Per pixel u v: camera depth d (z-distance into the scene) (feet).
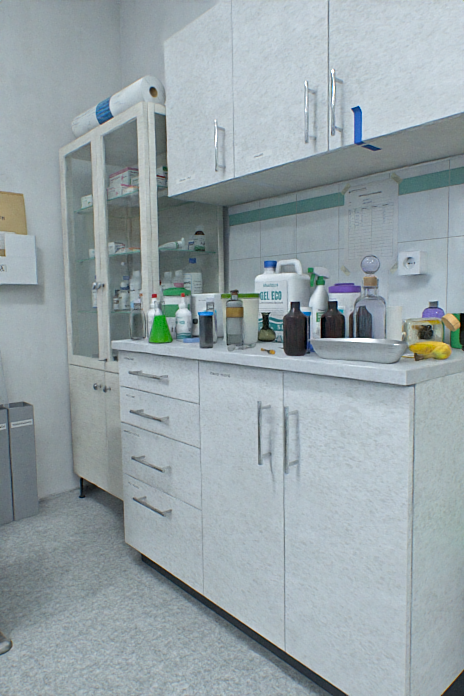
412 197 5.209
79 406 8.397
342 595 3.884
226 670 4.658
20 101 8.141
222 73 5.677
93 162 7.431
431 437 3.568
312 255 6.240
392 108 4.168
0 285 8.092
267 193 6.475
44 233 8.516
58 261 8.703
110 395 7.550
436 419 3.604
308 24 4.743
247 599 4.735
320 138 4.733
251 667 4.691
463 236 4.850
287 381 4.156
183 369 5.244
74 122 7.788
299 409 4.079
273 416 4.307
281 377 4.204
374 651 3.698
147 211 6.490
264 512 4.476
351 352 3.795
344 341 3.813
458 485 3.910
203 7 7.471
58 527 7.684
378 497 3.579
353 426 3.696
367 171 5.433
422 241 5.162
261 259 6.905
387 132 4.217
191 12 7.686
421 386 3.431
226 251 7.473
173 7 8.008
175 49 6.288
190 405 5.196
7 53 7.970
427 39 3.909
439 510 3.716
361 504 3.692
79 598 5.830
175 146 6.430
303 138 4.883
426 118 3.959
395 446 3.448
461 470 3.931
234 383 4.655
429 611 3.698
